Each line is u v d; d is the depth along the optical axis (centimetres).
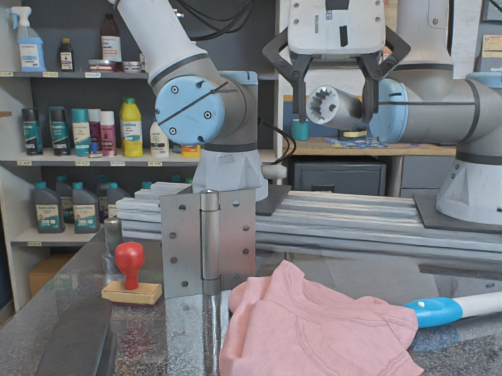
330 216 66.0
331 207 71.0
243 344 35.4
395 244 63.3
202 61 57.5
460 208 63.0
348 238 65.2
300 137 199.6
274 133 202.8
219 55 202.3
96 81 203.7
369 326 37.4
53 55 200.4
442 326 42.2
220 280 51.4
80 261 56.3
